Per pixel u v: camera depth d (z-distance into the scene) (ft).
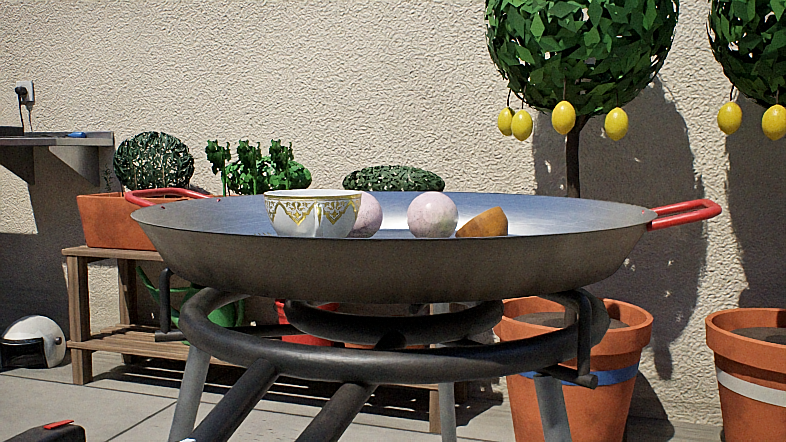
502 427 6.979
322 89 8.045
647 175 6.995
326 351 1.667
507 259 1.557
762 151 6.640
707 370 6.995
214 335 1.832
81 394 7.914
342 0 7.858
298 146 8.216
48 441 1.030
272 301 8.539
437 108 7.626
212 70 8.489
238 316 7.981
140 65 8.819
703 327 6.967
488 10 5.972
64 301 9.605
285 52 8.150
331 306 7.513
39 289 9.729
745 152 6.688
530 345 1.732
